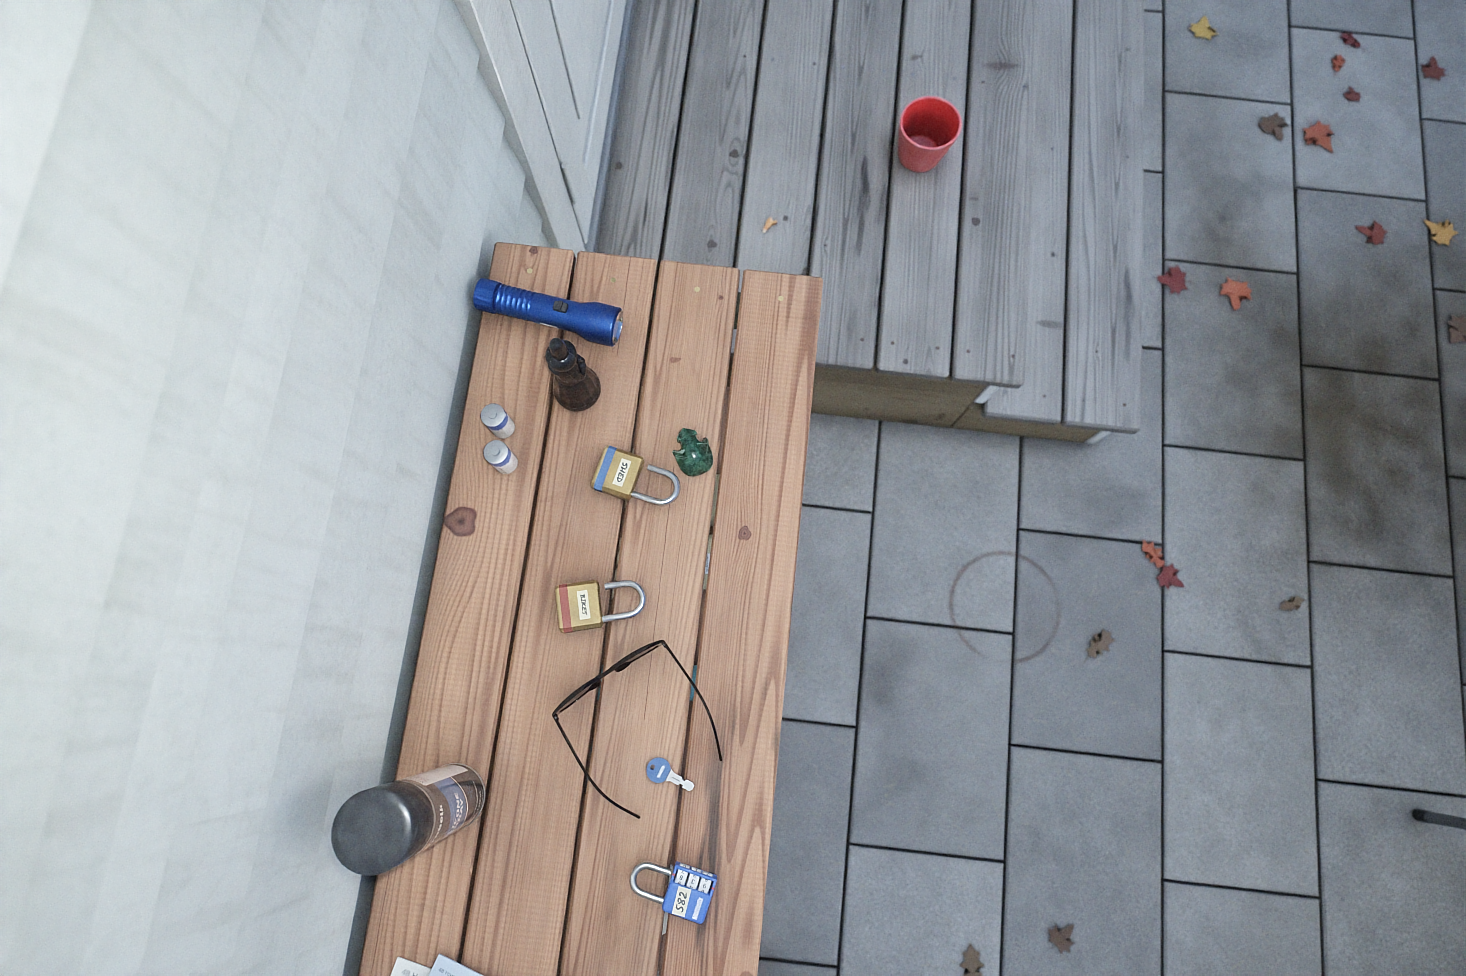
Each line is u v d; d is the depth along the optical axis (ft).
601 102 4.985
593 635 3.045
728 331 3.303
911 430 6.143
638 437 3.205
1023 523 6.007
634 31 5.469
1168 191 6.591
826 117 5.364
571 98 4.374
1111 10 6.246
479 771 2.939
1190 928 5.458
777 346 3.293
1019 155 5.321
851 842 5.545
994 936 5.428
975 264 5.156
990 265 5.156
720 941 2.836
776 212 5.209
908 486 6.053
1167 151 6.666
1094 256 5.818
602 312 3.153
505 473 3.158
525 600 3.068
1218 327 6.355
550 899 2.855
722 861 2.890
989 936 5.428
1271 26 6.929
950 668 5.783
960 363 5.017
